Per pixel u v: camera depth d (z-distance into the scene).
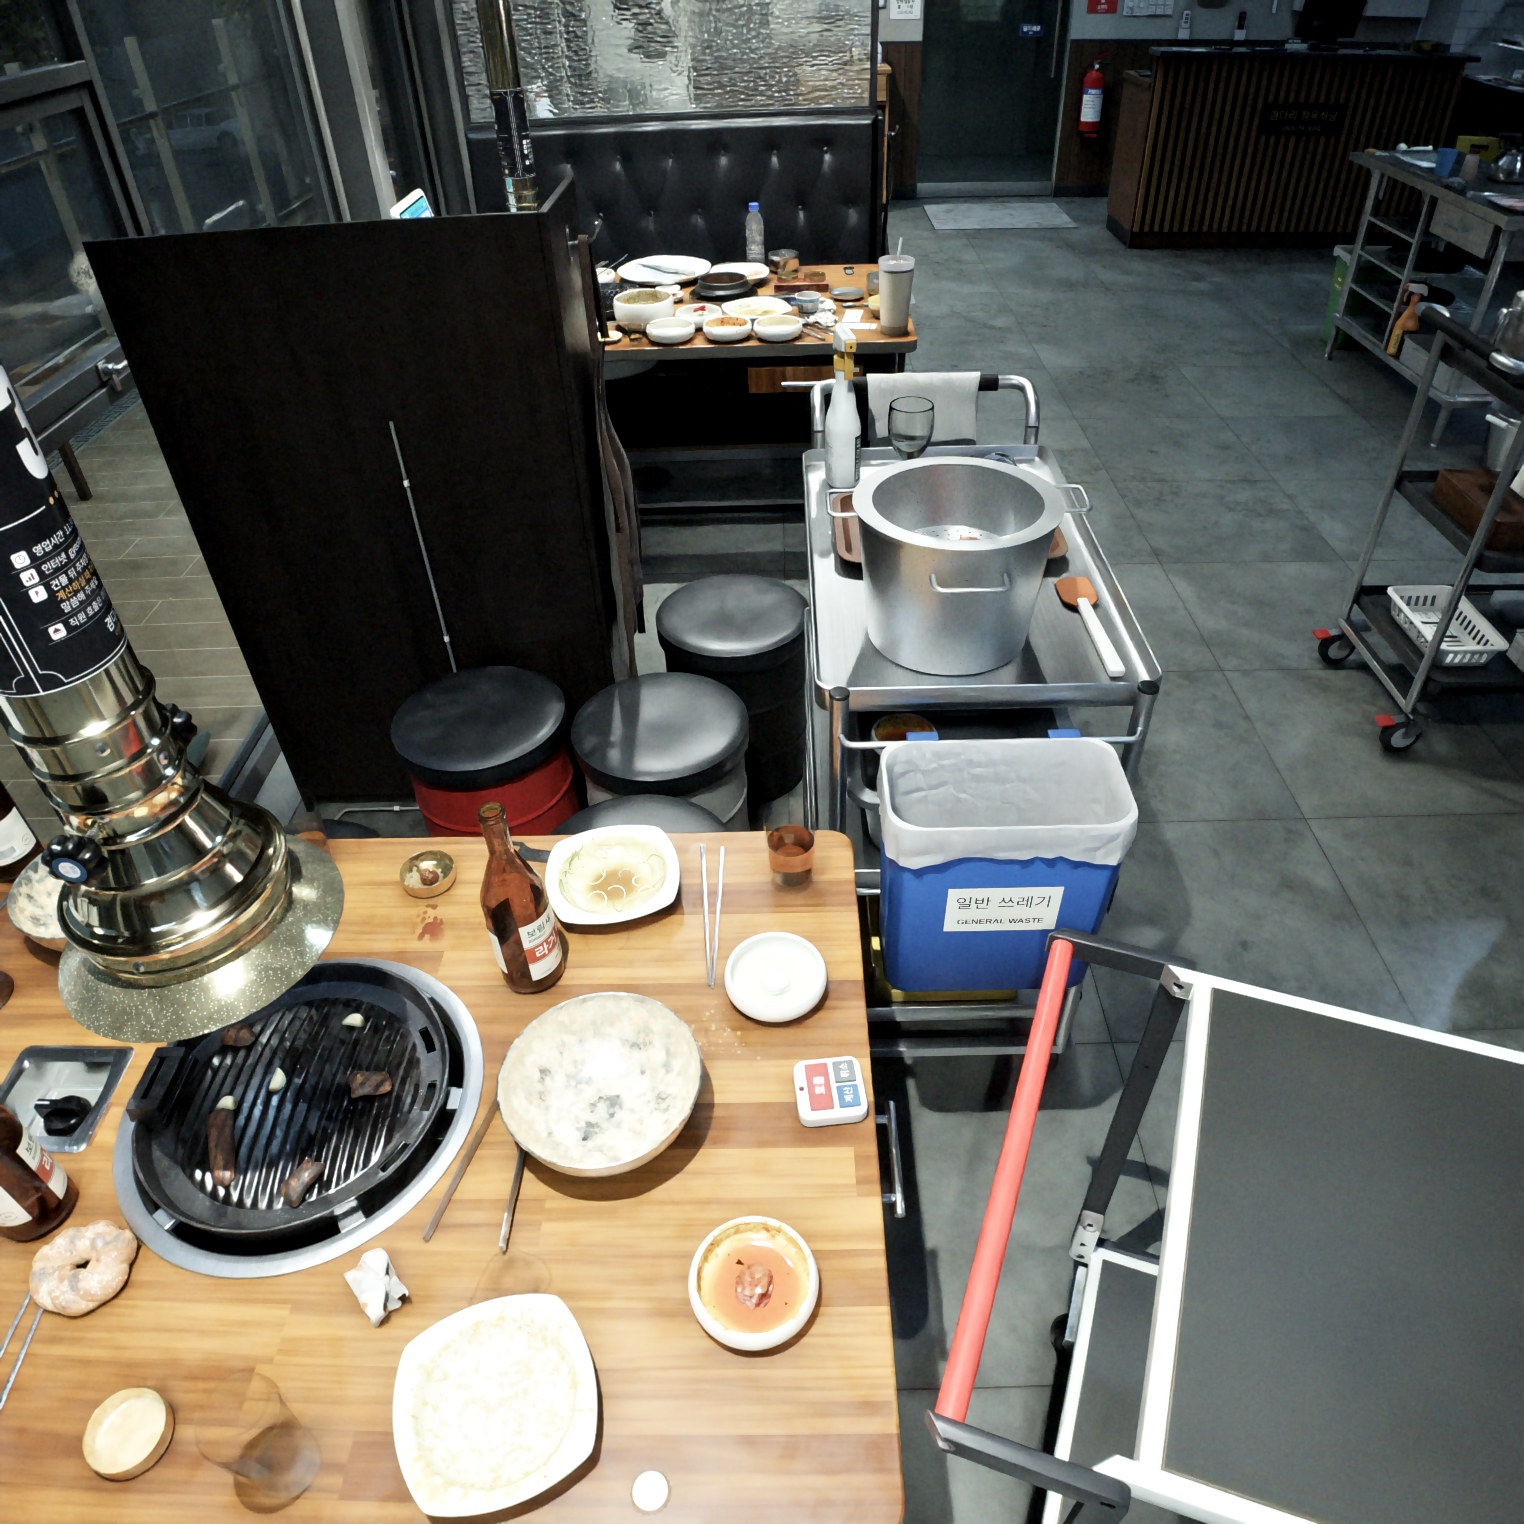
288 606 2.153
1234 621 3.052
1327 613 3.074
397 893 1.314
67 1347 0.892
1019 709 1.814
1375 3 6.521
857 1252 0.949
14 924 1.186
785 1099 1.075
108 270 1.721
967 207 7.199
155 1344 0.894
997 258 6.162
